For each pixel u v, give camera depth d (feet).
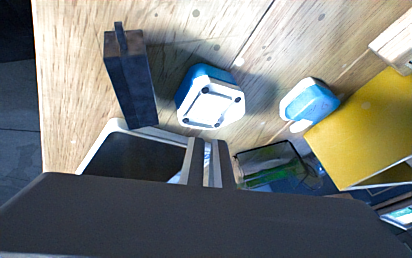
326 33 0.696
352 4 0.636
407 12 0.715
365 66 0.897
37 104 3.383
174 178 1.149
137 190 0.175
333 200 0.188
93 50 0.528
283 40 0.669
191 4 0.508
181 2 0.498
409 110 0.863
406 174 1.623
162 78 0.656
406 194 5.397
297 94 0.861
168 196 0.172
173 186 0.184
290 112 0.872
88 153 0.815
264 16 0.593
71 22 0.467
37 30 0.463
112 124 0.701
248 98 0.849
